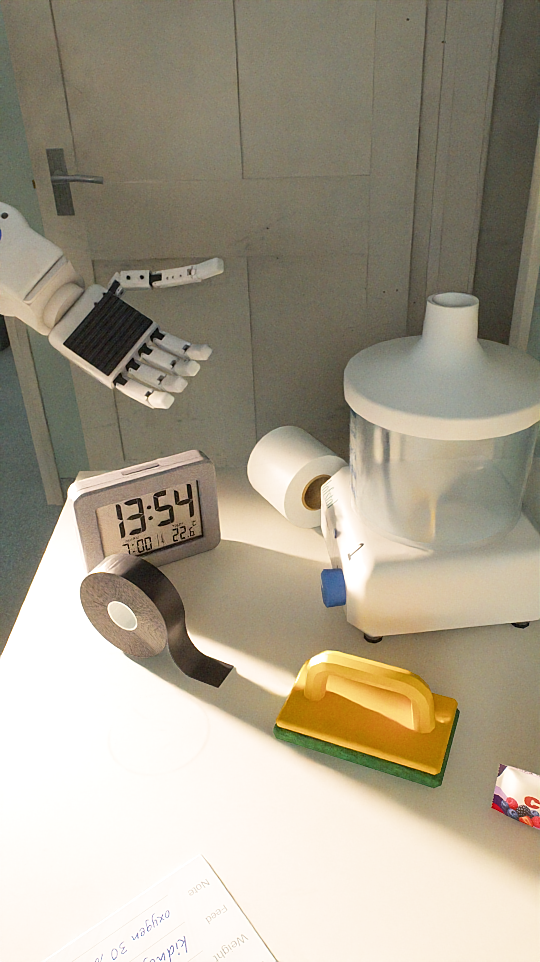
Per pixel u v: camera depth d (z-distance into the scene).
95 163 1.768
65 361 2.178
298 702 0.540
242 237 1.833
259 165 1.757
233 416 2.096
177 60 1.649
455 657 0.599
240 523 0.764
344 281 1.896
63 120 1.708
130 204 1.801
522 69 1.782
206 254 1.858
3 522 2.363
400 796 0.496
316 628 0.632
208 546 0.721
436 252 1.870
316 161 1.748
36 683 0.591
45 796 0.505
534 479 0.814
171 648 0.587
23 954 0.421
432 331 0.540
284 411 2.097
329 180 1.756
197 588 0.681
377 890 0.444
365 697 0.542
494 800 0.482
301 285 1.905
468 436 0.512
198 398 2.085
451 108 1.699
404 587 0.567
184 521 0.702
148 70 1.661
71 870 0.461
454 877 0.449
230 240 1.838
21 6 1.593
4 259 0.721
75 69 1.665
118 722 0.556
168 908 0.437
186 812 0.491
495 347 0.590
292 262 1.875
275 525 0.759
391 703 0.536
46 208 1.813
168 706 0.567
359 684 0.552
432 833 0.473
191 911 0.435
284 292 1.917
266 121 1.707
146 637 0.591
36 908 0.442
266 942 0.422
